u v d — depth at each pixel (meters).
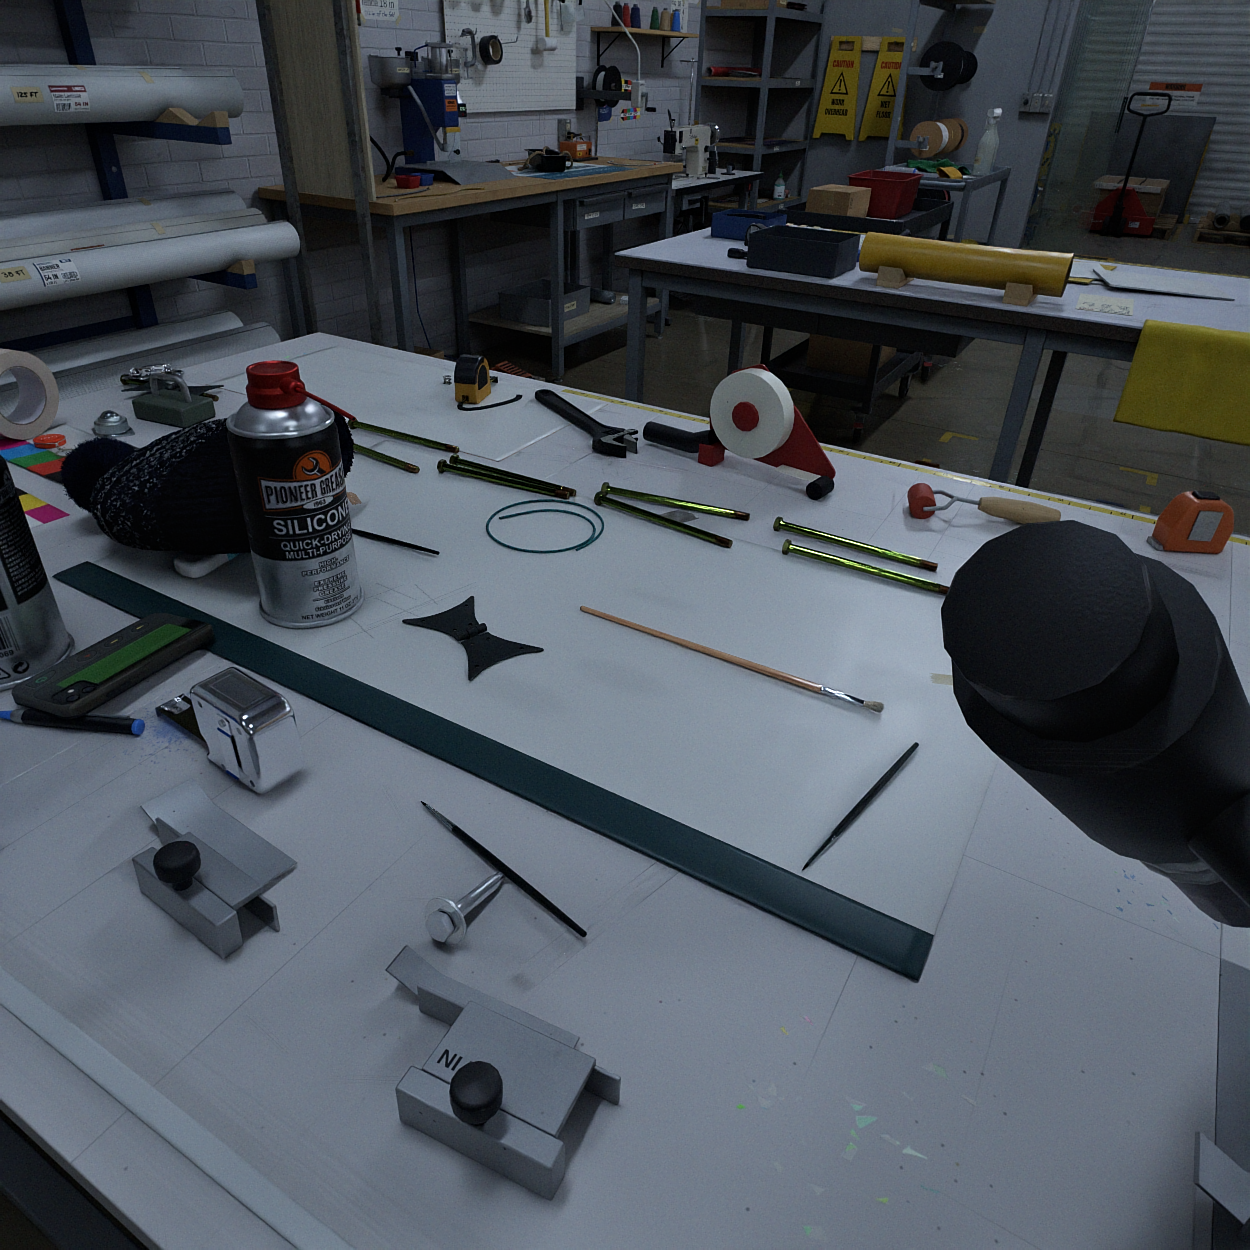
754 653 0.858
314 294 3.766
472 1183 0.447
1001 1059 0.512
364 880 0.609
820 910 0.594
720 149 5.998
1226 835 0.238
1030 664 0.191
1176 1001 0.547
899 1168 0.459
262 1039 0.509
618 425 1.388
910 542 1.072
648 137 5.592
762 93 5.706
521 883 0.601
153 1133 0.463
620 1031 0.520
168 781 0.686
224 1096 0.481
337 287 3.859
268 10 2.864
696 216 6.427
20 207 2.735
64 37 2.690
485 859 0.624
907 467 1.274
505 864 0.616
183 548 0.907
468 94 4.150
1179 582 0.208
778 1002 0.539
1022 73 5.711
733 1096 0.489
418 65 3.682
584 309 4.645
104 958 0.551
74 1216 0.982
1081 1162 0.464
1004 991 0.550
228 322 3.231
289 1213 0.431
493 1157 0.444
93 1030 0.511
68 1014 0.519
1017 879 0.627
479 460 1.251
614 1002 0.536
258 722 0.642
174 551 0.998
